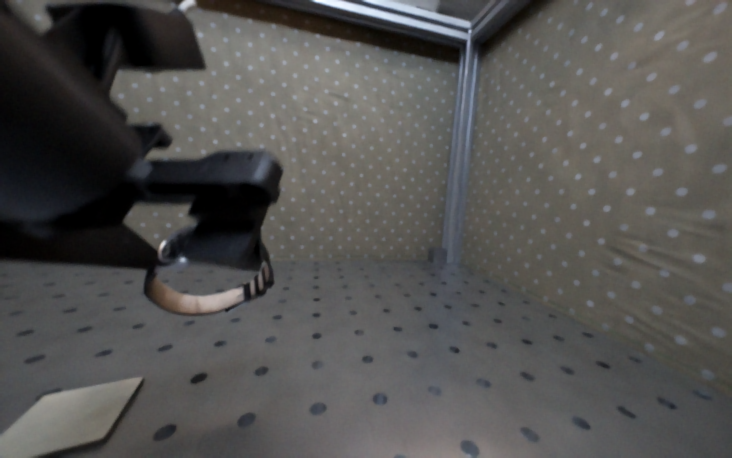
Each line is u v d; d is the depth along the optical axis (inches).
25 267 17.80
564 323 14.27
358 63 22.71
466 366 10.05
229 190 4.29
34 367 8.63
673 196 10.86
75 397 7.35
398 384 8.87
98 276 16.97
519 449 6.78
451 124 25.75
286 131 21.99
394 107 24.06
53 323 11.26
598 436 7.31
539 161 17.42
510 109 20.17
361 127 23.54
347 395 8.25
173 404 7.51
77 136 3.45
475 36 22.80
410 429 7.17
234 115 20.84
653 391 9.29
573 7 15.38
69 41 4.14
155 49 4.80
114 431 6.60
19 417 6.82
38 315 11.83
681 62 10.73
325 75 22.16
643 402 8.72
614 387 9.37
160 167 4.36
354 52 22.50
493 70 22.26
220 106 20.51
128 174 4.09
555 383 9.39
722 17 9.67
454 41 24.06
